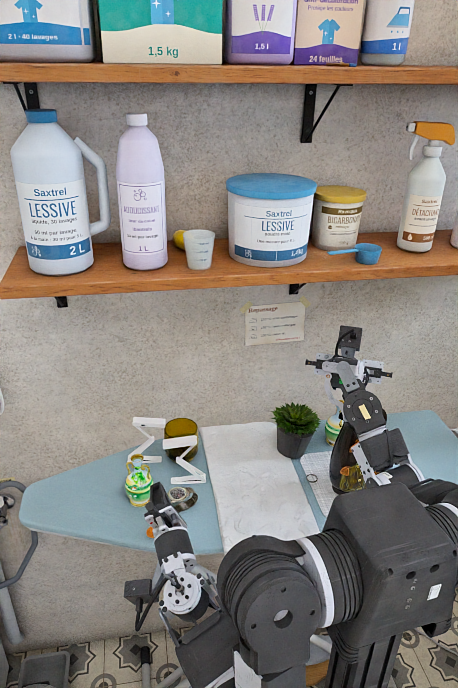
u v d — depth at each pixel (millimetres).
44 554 1518
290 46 865
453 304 1341
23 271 965
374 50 916
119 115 1005
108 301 1181
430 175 1009
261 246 979
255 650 560
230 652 699
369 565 576
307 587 567
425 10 1007
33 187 867
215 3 819
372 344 1358
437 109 1100
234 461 1225
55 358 1226
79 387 1274
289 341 1307
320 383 1390
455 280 1308
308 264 1017
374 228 1205
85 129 1007
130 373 1279
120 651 1713
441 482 799
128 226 935
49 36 793
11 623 1566
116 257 1037
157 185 910
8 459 1339
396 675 1659
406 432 1333
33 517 1075
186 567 818
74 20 792
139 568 1612
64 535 1067
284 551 607
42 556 1520
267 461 1227
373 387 1427
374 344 1360
